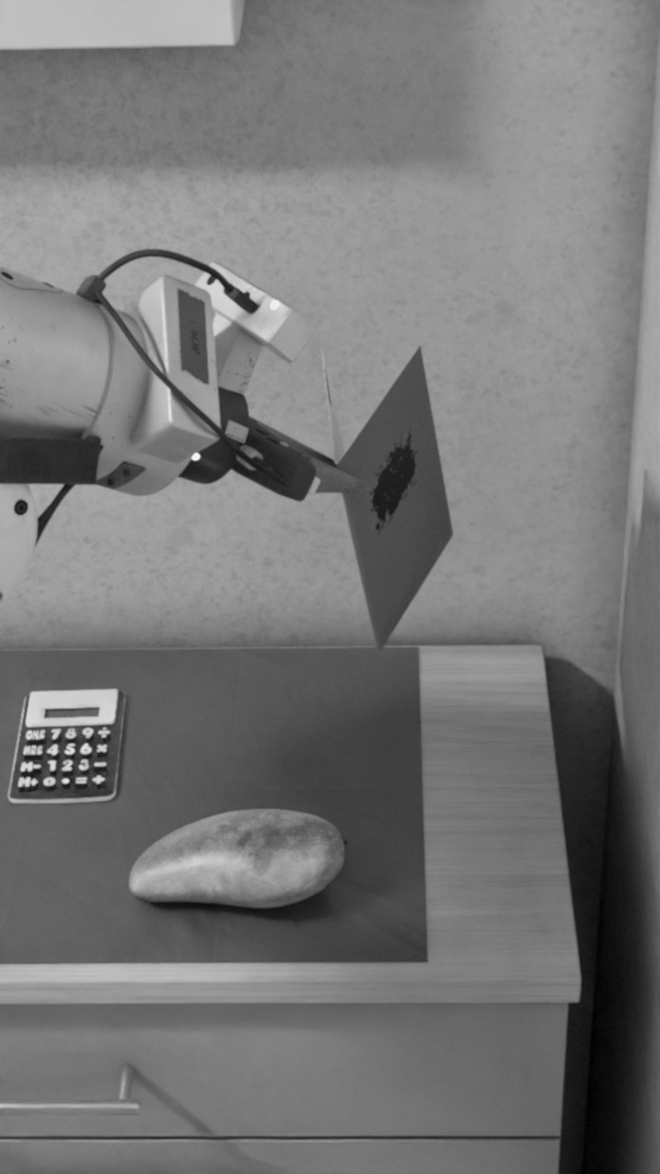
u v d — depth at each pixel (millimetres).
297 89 1391
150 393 1112
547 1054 1382
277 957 1348
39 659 1631
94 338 1096
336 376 1514
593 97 1389
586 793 1733
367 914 1379
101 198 1438
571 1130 1969
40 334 1070
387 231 1448
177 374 1108
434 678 1598
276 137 1410
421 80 1385
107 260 1465
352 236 1451
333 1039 1378
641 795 1497
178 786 1496
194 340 1126
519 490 1566
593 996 1868
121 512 1585
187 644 1654
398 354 1502
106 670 1617
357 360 1506
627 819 1587
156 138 1412
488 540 1592
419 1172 1452
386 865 1419
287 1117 1422
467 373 1510
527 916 1375
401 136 1408
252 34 1370
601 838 1761
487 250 1454
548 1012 1359
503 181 1425
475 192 1430
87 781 1490
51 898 1400
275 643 1652
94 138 1413
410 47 1373
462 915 1377
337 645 1652
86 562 1612
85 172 1428
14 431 1083
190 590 1624
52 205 1442
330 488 1226
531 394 1519
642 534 1477
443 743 1531
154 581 1620
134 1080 1405
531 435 1539
